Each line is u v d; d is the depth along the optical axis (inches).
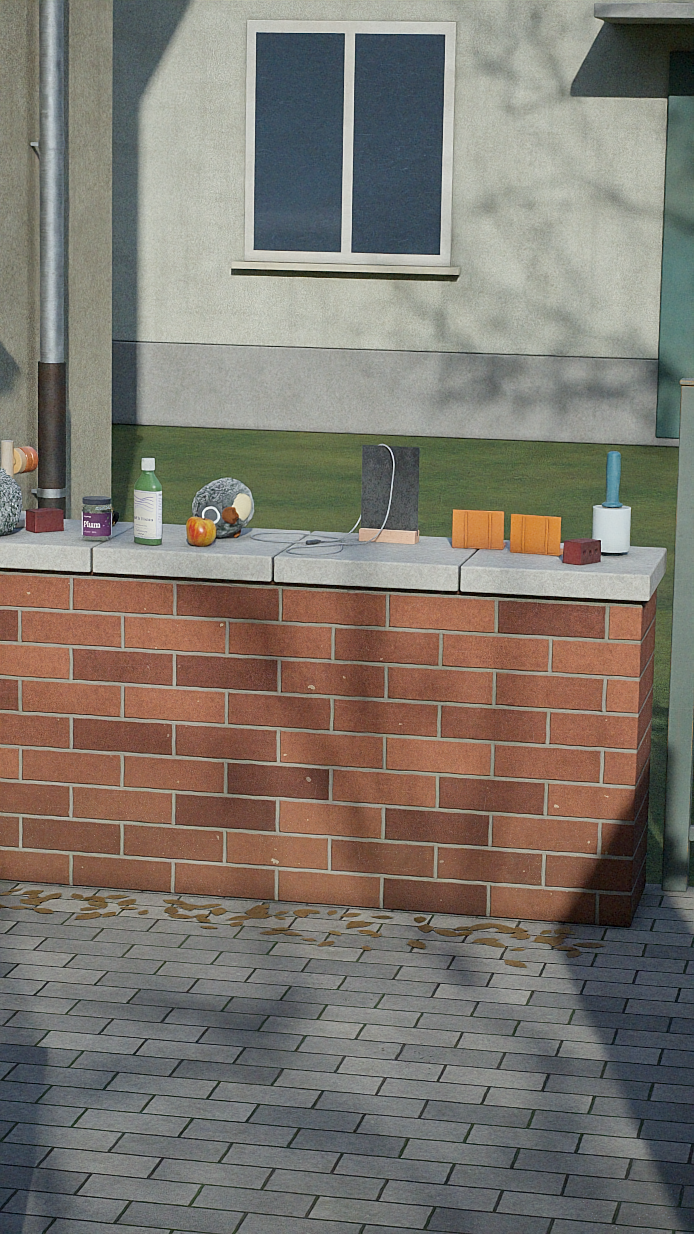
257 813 248.72
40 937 237.34
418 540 253.03
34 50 351.12
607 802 241.83
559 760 242.08
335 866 248.04
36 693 251.18
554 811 242.96
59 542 248.95
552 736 241.85
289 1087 201.30
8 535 252.63
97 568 246.69
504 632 241.16
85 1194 180.46
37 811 253.11
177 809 250.25
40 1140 189.91
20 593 249.86
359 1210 178.62
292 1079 203.01
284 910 246.88
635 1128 194.26
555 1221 177.39
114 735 250.30
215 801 249.36
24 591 249.75
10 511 250.67
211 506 250.73
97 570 246.72
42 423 356.07
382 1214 178.02
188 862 250.89
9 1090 199.63
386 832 246.50
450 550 248.39
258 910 246.44
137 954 232.97
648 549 251.13
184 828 250.41
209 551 245.25
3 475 251.65
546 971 230.29
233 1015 217.41
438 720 243.75
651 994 224.63
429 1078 203.75
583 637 239.78
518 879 244.69
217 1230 174.96
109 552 246.20
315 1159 187.32
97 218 382.05
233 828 249.44
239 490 252.31
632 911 244.65
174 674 248.12
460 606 241.59
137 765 250.33
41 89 349.01
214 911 245.88
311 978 227.24
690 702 251.98
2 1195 180.04
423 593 242.08
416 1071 205.22
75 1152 187.81
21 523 257.33
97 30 377.39
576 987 226.12
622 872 242.62
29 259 353.59
